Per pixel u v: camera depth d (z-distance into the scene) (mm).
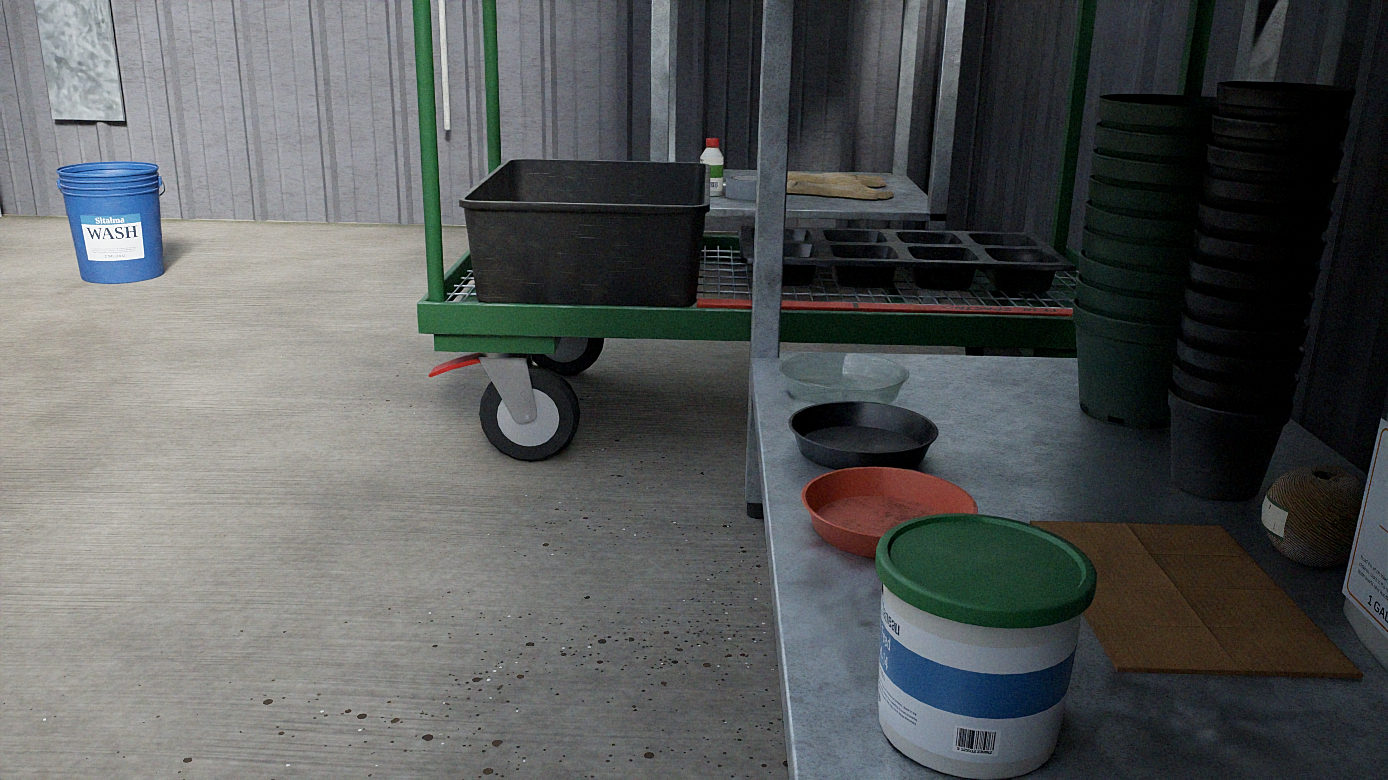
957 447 1278
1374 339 1410
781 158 1492
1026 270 1906
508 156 3609
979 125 3558
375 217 3676
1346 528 983
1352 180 1500
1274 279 1064
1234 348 1096
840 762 748
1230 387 1103
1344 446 1470
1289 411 1120
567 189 2155
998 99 3317
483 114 3569
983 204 3430
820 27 3472
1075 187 2634
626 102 3532
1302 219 1045
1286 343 1086
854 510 1110
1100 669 859
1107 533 1069
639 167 2143
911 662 727
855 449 1260
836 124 3563
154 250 2915
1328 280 1548
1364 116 1475
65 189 2806
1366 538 888
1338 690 839
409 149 3606
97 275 2861
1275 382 1103
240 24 3475
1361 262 1476
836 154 3592
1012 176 3157
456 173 3628
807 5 3451
